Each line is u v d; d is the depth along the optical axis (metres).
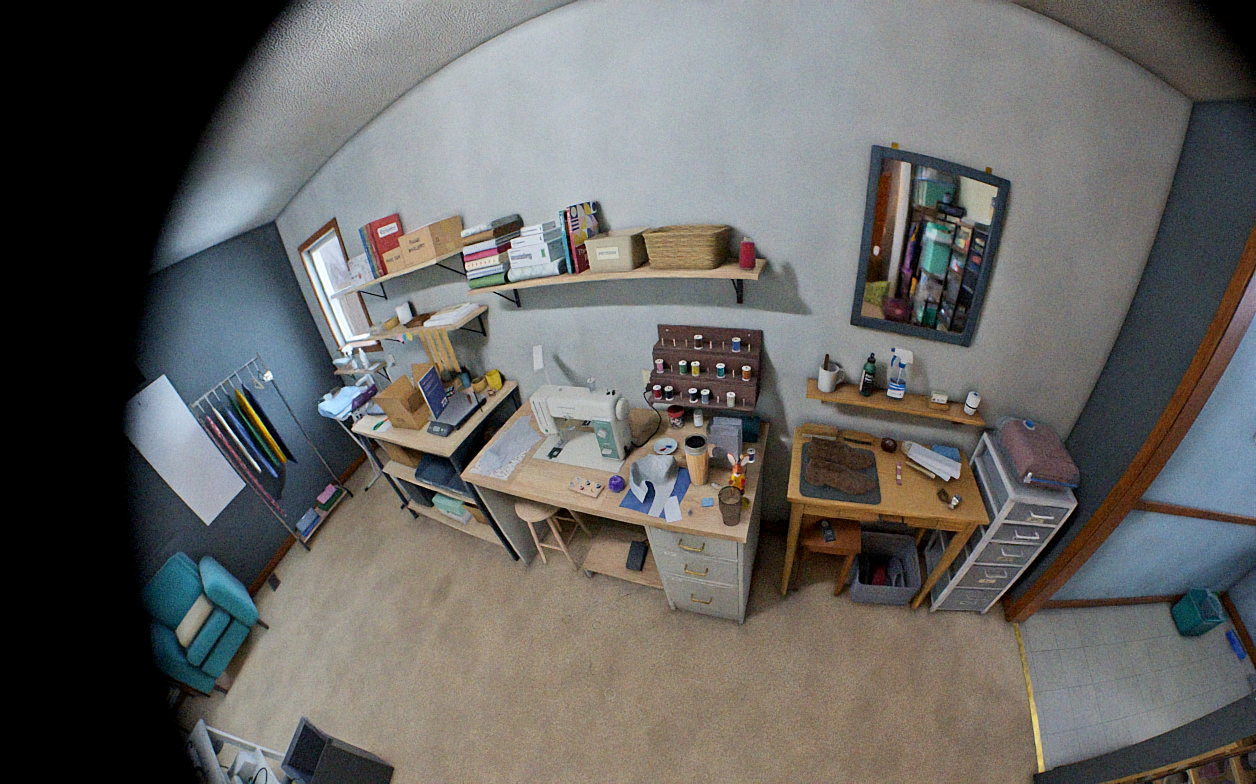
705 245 0.995
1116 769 0.603
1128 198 0.655
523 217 1.149
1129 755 0.578
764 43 0.697
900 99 0.741
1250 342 0.476
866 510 1.268
